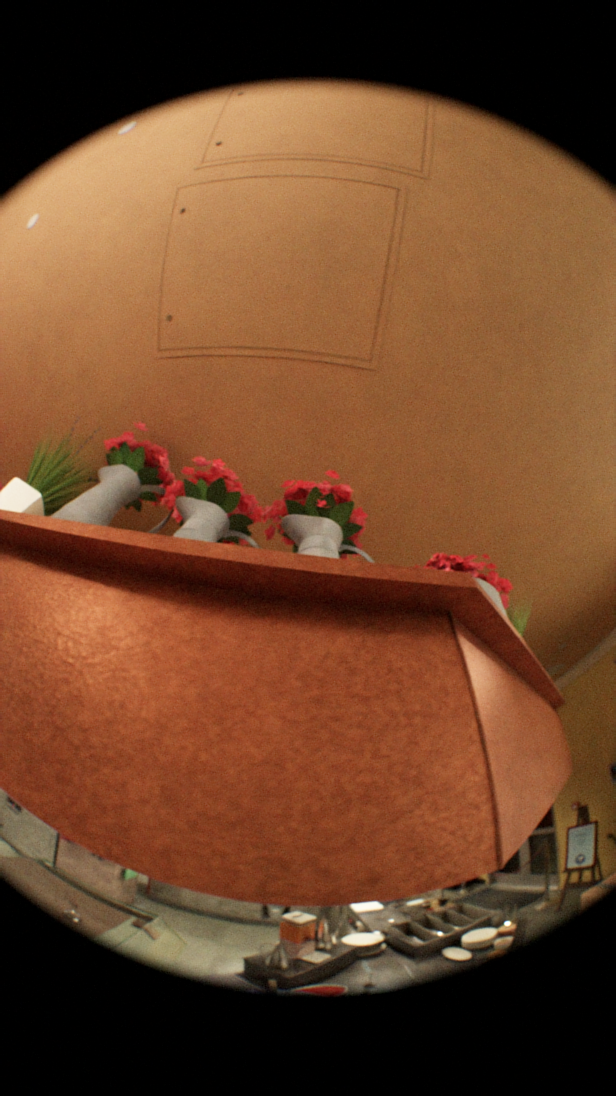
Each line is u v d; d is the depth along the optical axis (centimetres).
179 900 95.2
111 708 21.3
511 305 52.5
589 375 59.0
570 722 183.3
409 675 30.4
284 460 91.5
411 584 35.5
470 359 66.4
